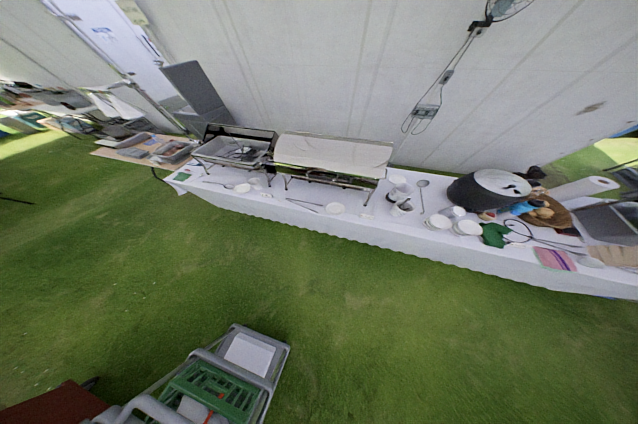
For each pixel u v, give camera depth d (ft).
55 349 3.664
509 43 3.332
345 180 2.543
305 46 4.309
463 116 4.889
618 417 2.828
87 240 5.505
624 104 3.711
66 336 3.812
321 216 3.299
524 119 4.530
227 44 4.763
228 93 6.409
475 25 3.108
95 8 7.908
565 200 3.105
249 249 5.116
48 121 10.338
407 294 4.173
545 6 2.838
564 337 3.545
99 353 3.597
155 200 6.654
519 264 2.764
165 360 3.491
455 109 4.758
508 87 3.980
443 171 7.319
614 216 2.588
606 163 7.342
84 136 10.722
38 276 4.704
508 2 2.521
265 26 4.134
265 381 2.191
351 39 3.935
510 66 3.648
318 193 3.624
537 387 3.091
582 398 2.989
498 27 3.180
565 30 3.014
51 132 11.148
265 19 4.007
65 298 4.347
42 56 7.242
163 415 1.364
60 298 4.351
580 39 3.058
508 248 2.669
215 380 2.178
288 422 2.909
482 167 6.458
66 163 8.658
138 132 5.363
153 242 5.381
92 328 3.898
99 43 8.343
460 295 4.123
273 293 4.279
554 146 4.984
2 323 4.018
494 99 4.283
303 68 4.821
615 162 7.378
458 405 2.972
